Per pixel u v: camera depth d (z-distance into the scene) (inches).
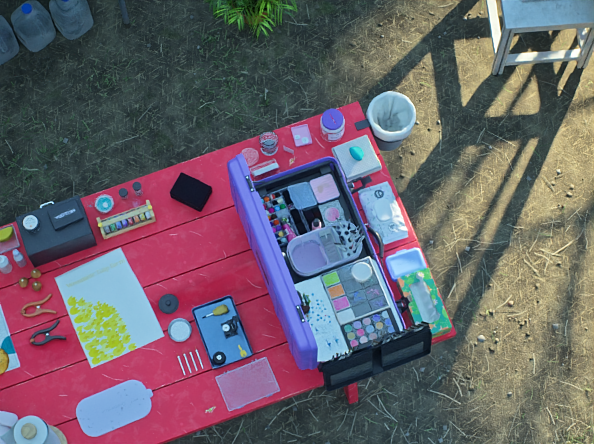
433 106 243.75
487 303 233.37
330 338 198.54
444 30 248.00
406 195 239.00
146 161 241.07
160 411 198.89
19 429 186.37
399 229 204.72
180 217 207.34
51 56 247.00
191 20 248.84
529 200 238.62
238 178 191.23
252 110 243.71
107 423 198.12
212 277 204.63
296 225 204.86
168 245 206.09
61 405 199.20
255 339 201.89
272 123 242.98
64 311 203.25
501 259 235.59
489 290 234.03
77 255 205.72
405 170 240.32
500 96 244.24
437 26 248.23
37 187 239.82
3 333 202.28
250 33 248.02
